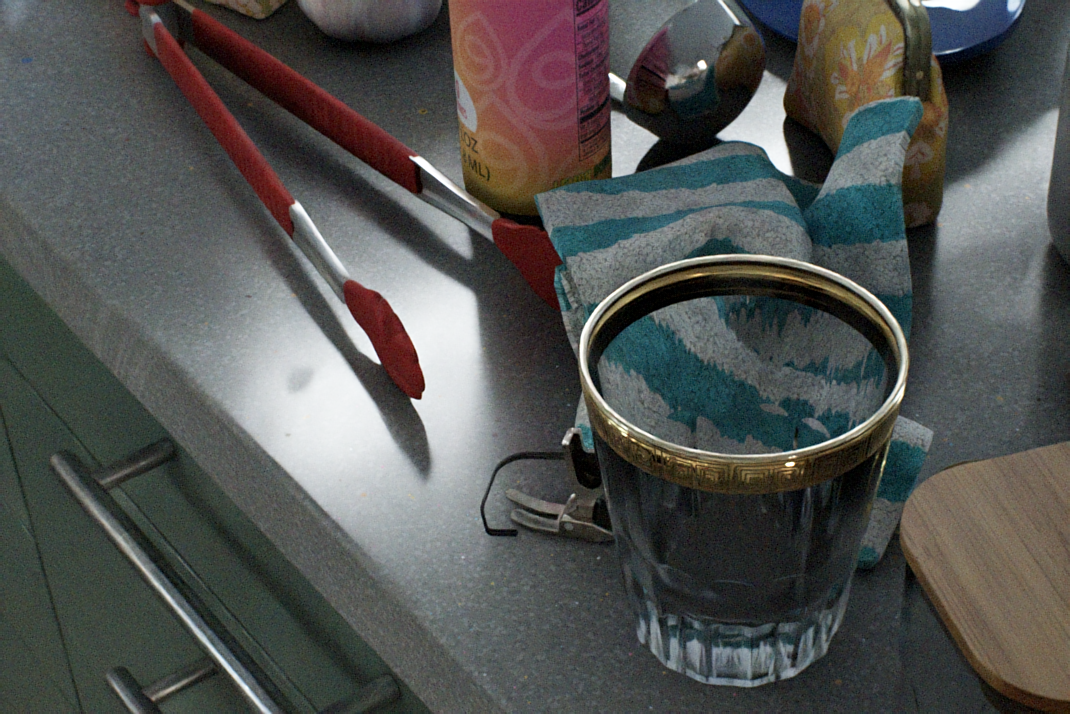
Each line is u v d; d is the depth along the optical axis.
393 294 0.683
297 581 0.739
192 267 0.700
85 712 1.153
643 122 0.726
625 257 0.622
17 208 0.735
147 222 0.723
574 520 0.583
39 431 0.971
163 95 0.791
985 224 0.701
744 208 0.633
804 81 0.733
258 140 0.762
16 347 0.941
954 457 0.608
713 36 0.706
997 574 0.436
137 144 0.764
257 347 0.664
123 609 0.978
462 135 0.700
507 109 0.674
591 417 0.502
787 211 0.644
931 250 0.690
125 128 0.773
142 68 0.807
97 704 1.117
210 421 0.648
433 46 0.811
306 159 0.751
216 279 0.694
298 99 0.753
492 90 0.672
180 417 0.672
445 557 0.584
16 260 0.762
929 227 0.701
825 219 0.650
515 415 0.632
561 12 0.653
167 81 0.799
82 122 0.777
